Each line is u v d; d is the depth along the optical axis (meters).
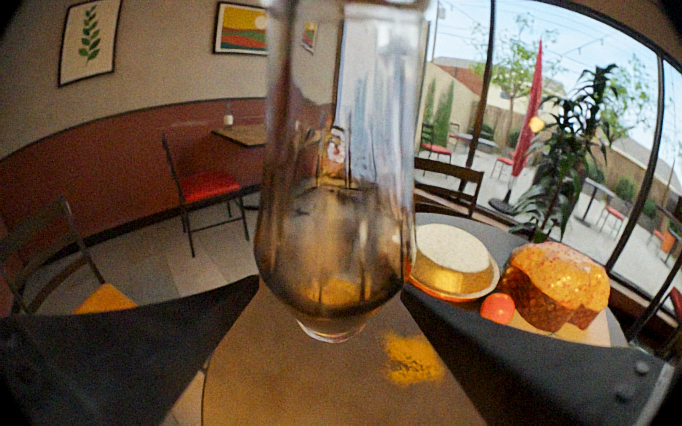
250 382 0.214
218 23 1.323
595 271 0.243
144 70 1.101
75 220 1.012
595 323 0.254
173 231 1.587
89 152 0.994
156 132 1.391
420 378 0.237
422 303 0.070
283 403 0.198
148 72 1.133
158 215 1.635
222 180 1.435
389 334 0.303
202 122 1.660
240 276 1.306
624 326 0.714
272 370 0.236
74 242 1.024
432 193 2.021
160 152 1.478
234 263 1.399
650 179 0.564
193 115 1.574
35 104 0.444
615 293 0.869
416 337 0.298
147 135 1.341
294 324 0.306
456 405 0.194
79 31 0.498
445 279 0.367
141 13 0.829
